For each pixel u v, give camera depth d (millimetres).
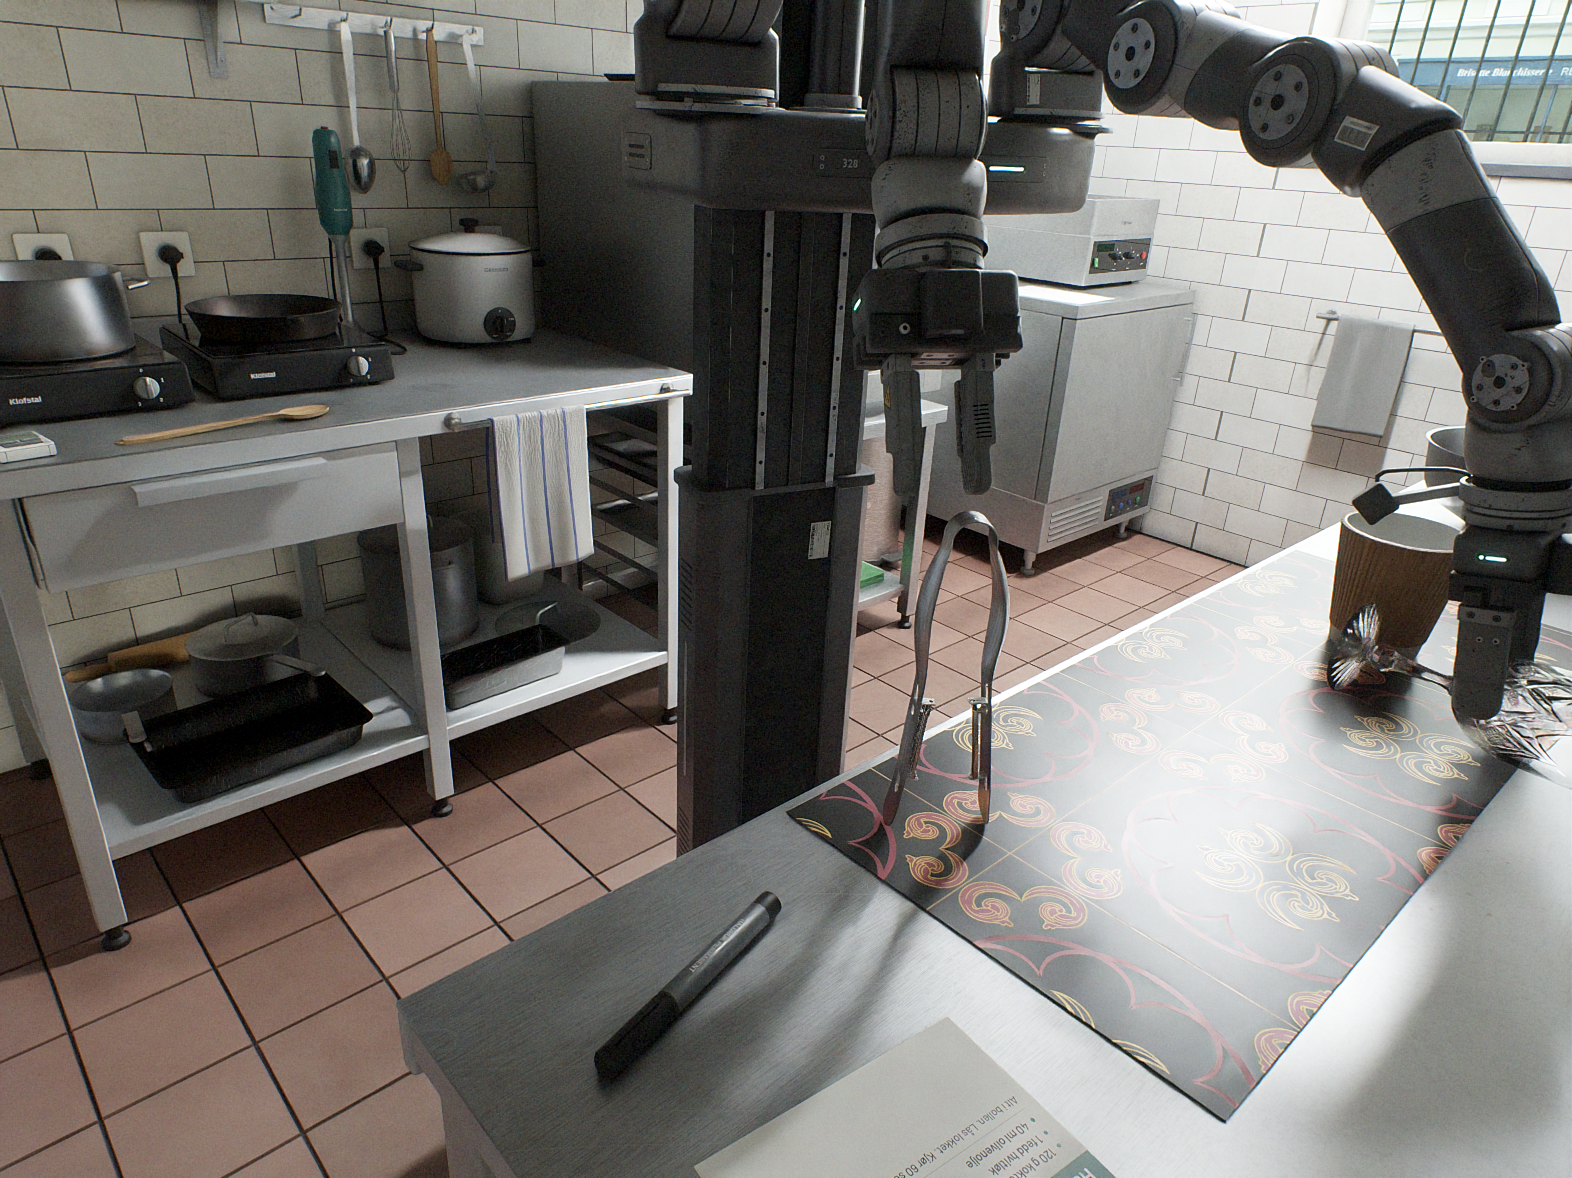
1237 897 611
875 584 2933
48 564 1456
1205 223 3380
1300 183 3144
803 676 1403
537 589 2613
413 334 2344
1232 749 762
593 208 2347
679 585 1348
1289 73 774
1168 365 3463
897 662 2793
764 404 1214
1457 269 702
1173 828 670
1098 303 3049
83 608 2155
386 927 1801
